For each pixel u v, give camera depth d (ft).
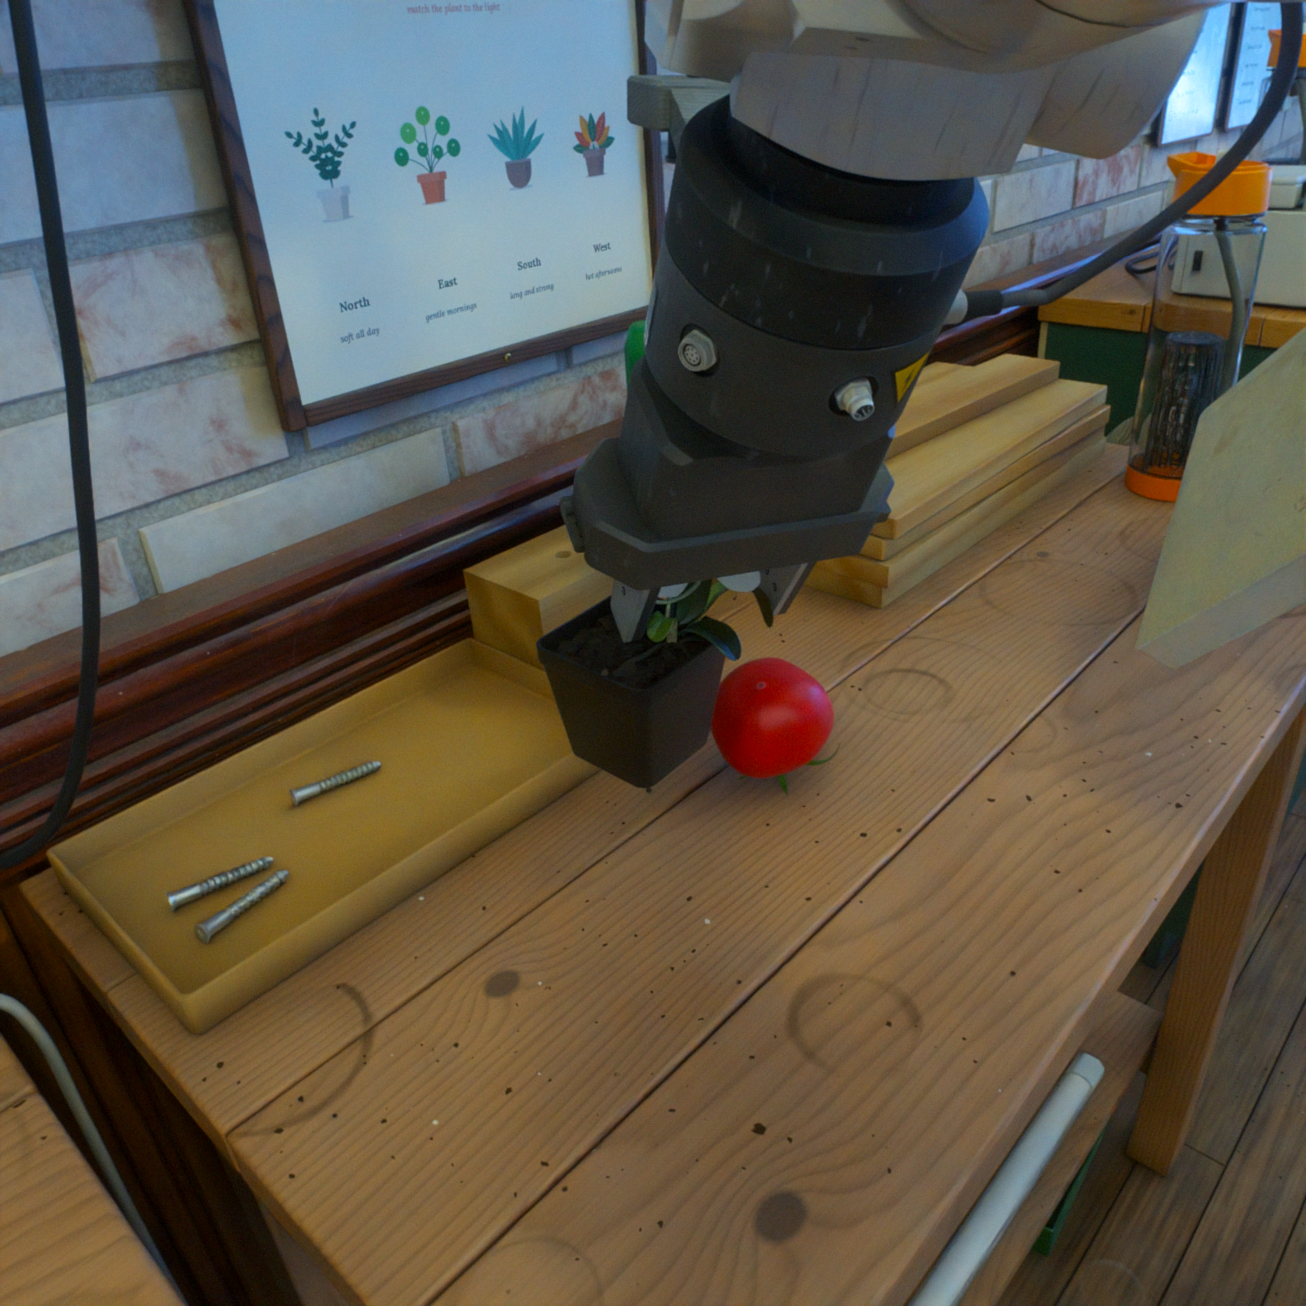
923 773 1.832
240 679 1.993
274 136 1.776
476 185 2.101
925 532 2.437
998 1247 3.109
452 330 2.163
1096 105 0.774
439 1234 1.154
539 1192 1.195
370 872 1.680
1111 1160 4.022
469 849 1.702
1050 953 1.455
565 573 2.095
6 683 1.658
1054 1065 1.330
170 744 1.911
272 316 1.848
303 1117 1.297
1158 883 1.559
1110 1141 4.093
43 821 1.782
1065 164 4.031
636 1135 1.250
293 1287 2.141
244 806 1.854
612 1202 1.177
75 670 1.714
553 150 2.214
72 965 1.630
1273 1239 3.701
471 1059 1.361
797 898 1.583
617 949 1.515
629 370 2.166
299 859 1.718
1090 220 4.341
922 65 0.758
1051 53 0.523
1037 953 1.457
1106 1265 3.671
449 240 2.094
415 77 1.934
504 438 2.379
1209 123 4.930
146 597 1.883
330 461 2.079
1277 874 5.314
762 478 1.149
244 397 1.900
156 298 1.733
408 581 2.174
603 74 2.251
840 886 1.599
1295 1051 4.385
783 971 1.460
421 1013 1.433
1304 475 1.293
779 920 1.545
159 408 1.793
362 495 2.143
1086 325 3.842
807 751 1.734
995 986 1.411
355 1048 1.387
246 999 1.456
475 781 1.877
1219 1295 3.548
